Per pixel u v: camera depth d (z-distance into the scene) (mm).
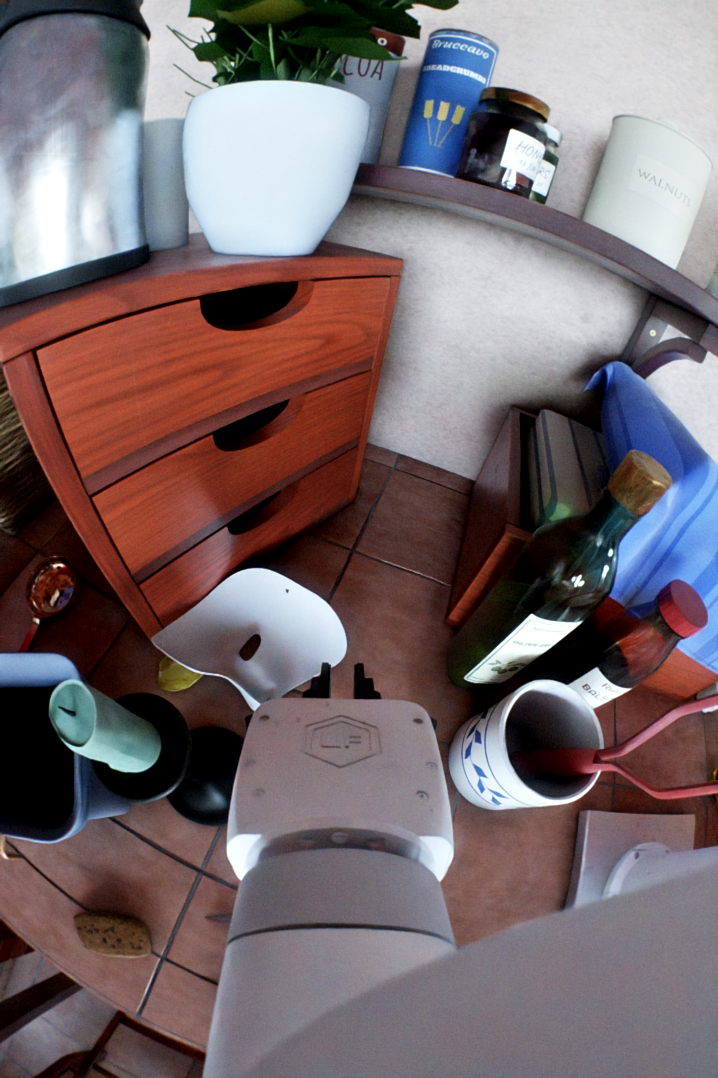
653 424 299
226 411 255
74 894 167
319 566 457
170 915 188
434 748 161
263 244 193
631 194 181
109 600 369
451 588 473
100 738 100
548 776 263
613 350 400
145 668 332
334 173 161
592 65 116
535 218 203
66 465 171
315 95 106
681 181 142
